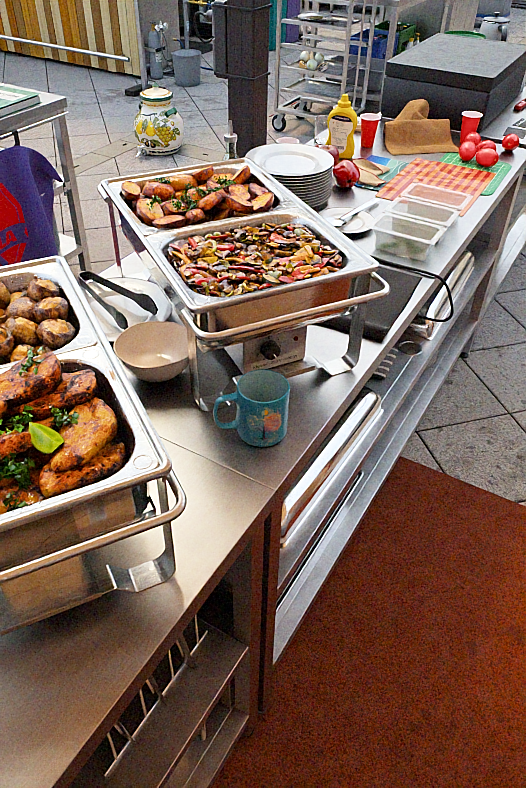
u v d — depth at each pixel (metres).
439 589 1.862
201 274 1.072
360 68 4.679
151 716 1.129
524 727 1.569
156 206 1.260
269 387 1.090
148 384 1.193
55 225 2.948
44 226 2.698
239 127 1.914
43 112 2.605
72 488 0.740
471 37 2.669
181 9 7.246
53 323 0.946
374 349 1.289
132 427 0.780
